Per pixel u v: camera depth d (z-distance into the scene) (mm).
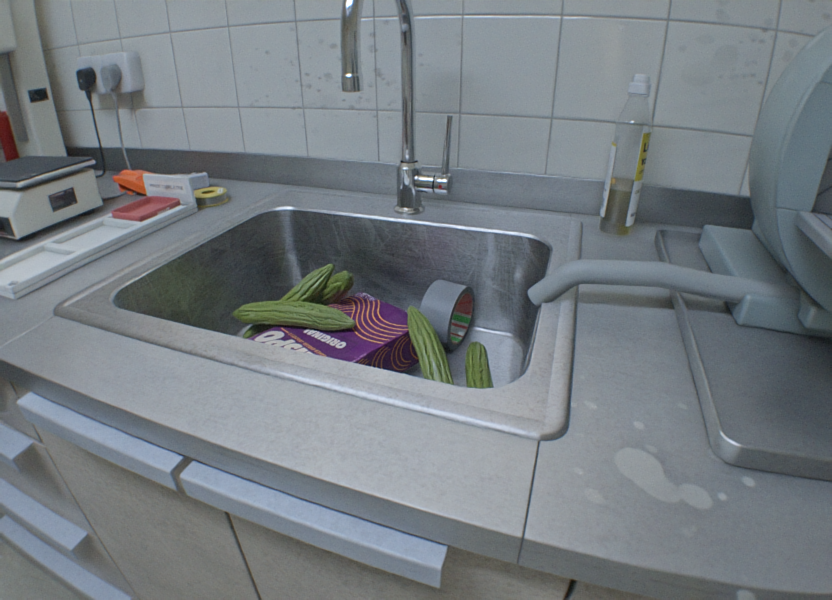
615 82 666
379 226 754
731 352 410
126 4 873
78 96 1025
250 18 806
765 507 267
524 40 682
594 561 251
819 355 400
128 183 873
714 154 661
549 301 496
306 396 371
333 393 374
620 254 618
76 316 472
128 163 983
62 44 973
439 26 712
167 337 439
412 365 648
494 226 707
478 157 786
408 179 733
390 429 339
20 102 938
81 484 527
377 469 307
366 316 660
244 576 471
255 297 788
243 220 744
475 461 312
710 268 561
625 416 347
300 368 397
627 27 628
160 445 358
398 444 326
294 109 859
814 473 277
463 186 810
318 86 823
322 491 306
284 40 805
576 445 323
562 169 748
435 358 570
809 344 417
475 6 682
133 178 876
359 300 711
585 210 758
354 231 773
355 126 834
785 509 264
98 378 387
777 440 312
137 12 874
